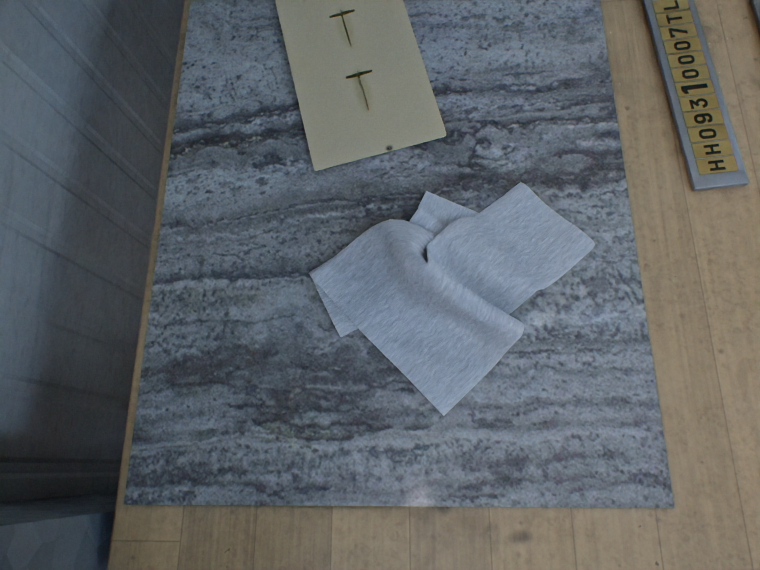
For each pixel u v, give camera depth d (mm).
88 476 528
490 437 303
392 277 332
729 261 320
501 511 293
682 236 327
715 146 337
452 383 313
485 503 294
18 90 456
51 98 497
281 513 305
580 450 296
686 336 310
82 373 524
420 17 394
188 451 319
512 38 380
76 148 527
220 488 311
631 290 319
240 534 304
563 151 350
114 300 579
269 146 375
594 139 350
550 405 305
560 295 323
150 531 309
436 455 304
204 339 338
